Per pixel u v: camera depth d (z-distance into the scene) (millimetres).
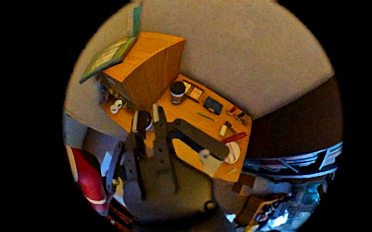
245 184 1027
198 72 443
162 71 270
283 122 315
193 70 441
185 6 109
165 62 248
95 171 90
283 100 334
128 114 314
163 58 220
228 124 445
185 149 364
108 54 91
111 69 113
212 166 63
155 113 91
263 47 192
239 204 1125
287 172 559
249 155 449
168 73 324
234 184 1223
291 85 241
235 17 129
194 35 250
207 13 140
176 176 52
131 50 148
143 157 68
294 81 215
